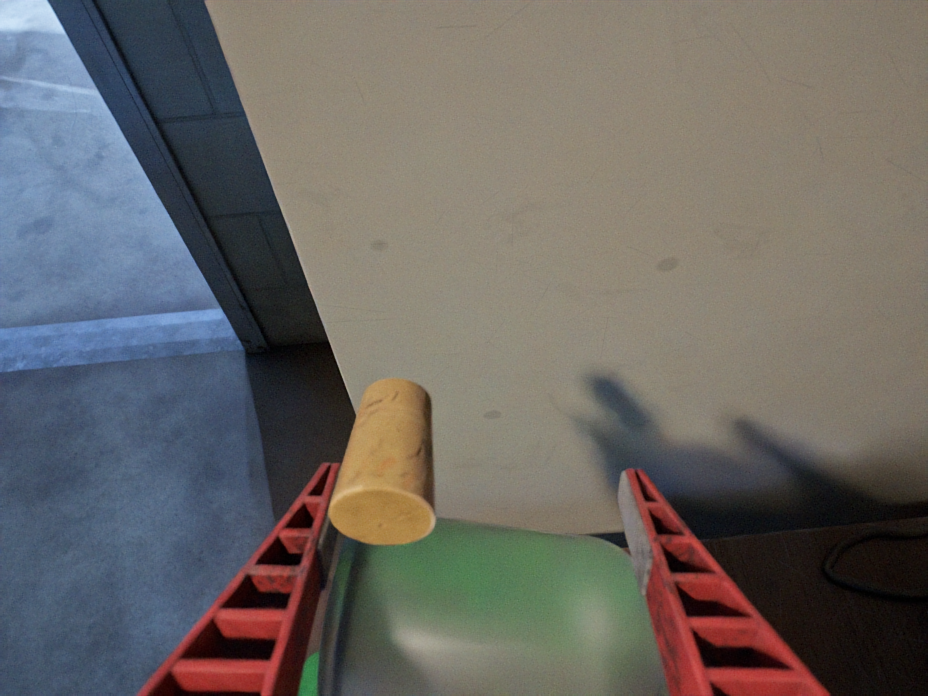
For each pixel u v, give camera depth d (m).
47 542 1.274
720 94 0.218
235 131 1.020
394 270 0.276
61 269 1.646
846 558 0.493
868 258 0.299
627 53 0.202
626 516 0.154
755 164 0.245
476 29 0.191
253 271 1.288
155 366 1.483
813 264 0.299
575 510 0.546
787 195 0.260
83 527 1.288
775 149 0.240
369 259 0.269
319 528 0.140
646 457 0.466
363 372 0.339
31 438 1.395
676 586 0.129
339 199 0.240
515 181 0.241
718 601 0.131
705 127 0.228
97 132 1.925
